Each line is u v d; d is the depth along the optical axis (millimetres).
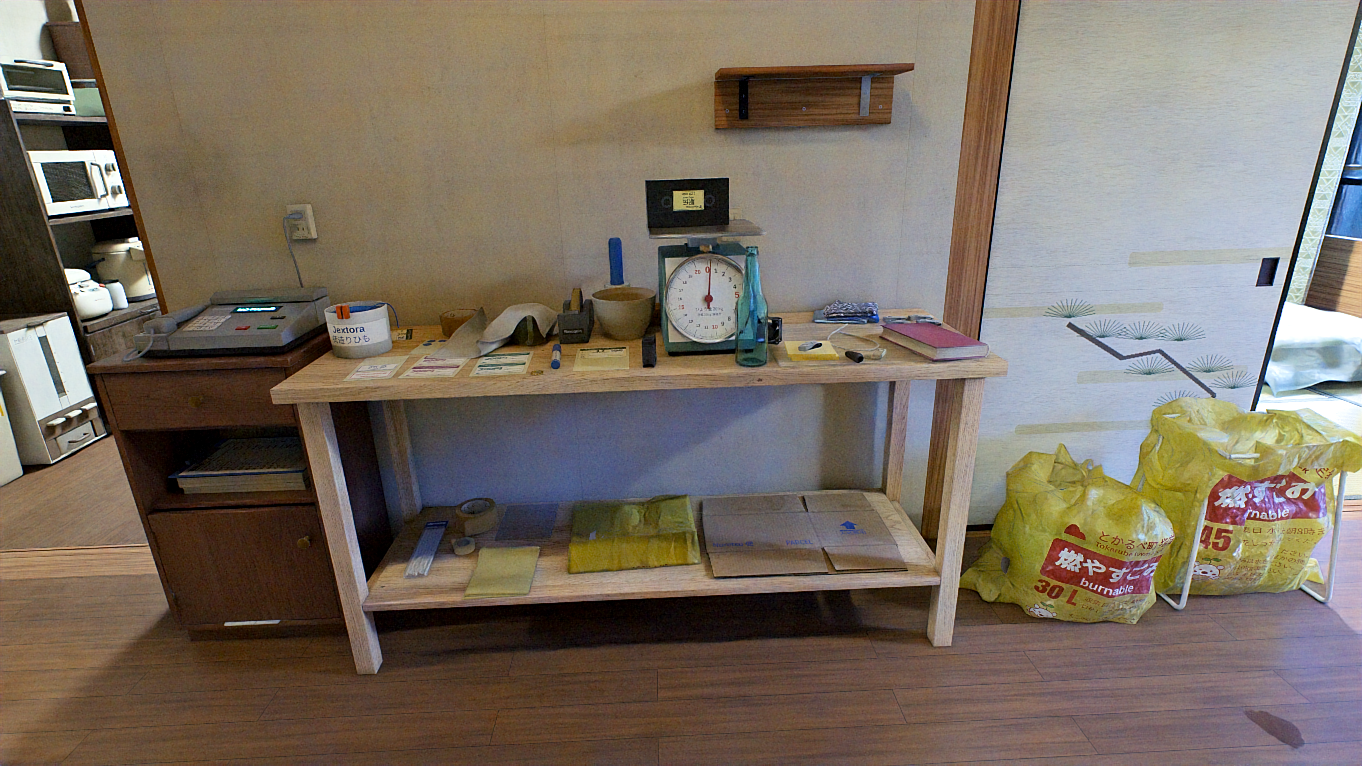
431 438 1995
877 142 1772
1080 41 1745
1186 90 1794
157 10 1612
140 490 1642
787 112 1723
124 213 3275
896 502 2030
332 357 1602
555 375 1433
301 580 1733
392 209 1781
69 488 2663
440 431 1989
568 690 1608
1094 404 2081
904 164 1793
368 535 1919
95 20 1614
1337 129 3938
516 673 1665
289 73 1667
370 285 1843
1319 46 1771
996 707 1527
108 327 3142
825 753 1425
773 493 2060
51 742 1504
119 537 2309
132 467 1620
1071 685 1582
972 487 2159
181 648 1781
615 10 1649
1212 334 2021
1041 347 2014
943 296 1914
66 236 3452
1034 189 1862
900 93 1735
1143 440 2128
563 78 1694
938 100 1744
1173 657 1658
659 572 1696
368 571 1911
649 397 1979
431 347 1658
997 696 1557
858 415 2023
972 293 1915
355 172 1747
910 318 1778
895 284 1898
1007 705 1532
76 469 2824
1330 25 1755
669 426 2012
